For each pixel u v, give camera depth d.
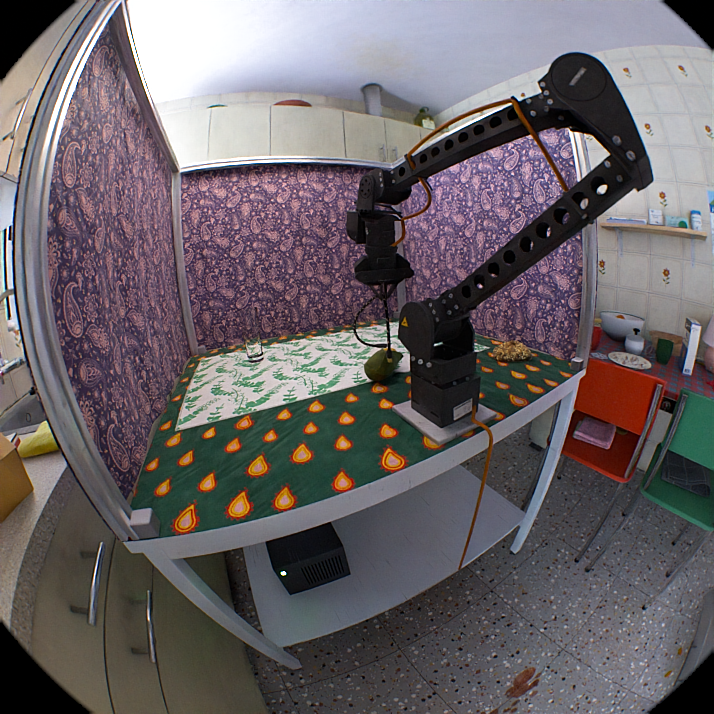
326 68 1.150
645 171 0.124
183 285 0.871
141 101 0.287
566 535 0.839
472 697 0.310
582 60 0.097
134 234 0.434
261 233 0.996
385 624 0.640
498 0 0.427
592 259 0.497
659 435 0.916
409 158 0.366
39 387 0.127
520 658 0.402
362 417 0.483
